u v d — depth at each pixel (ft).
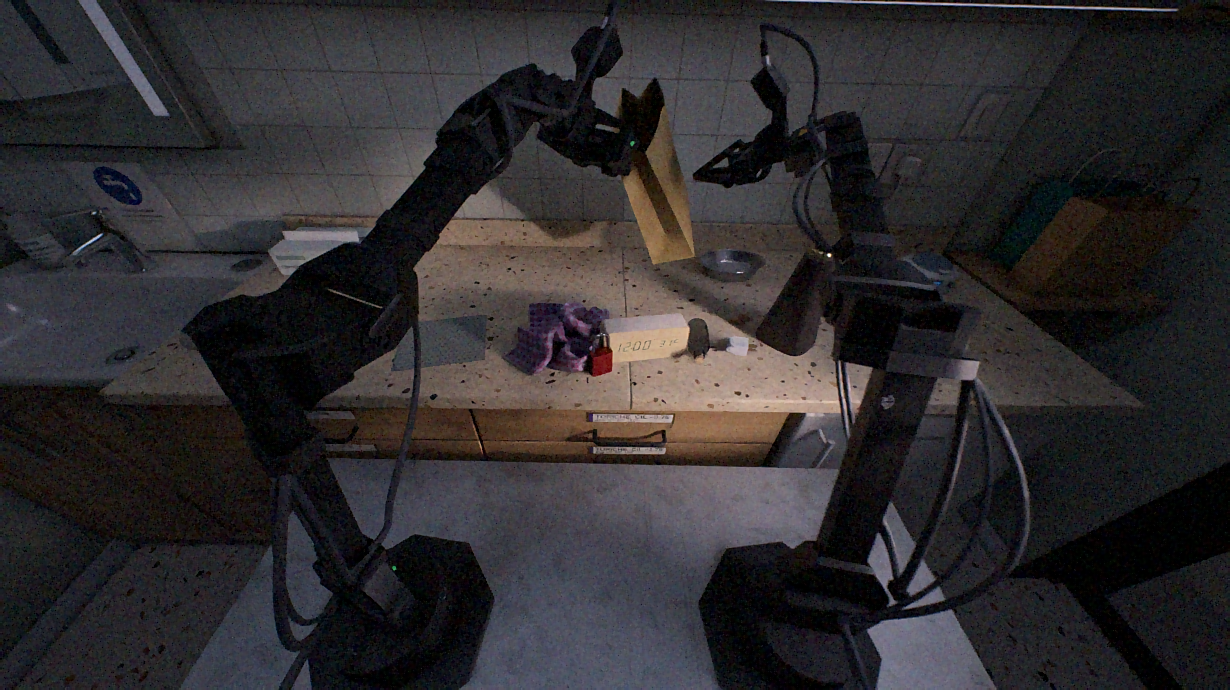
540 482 2.094
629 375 2.212
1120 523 3.198
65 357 3.023
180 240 3.315
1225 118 2.672
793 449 2.475
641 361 2.271
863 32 2.392
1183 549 3.204
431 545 1.812
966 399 1.061
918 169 2.902
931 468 2.628
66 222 3.207
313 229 3.049
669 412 2.229
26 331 3.133
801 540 1.891
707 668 1.517
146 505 3.450
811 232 1.476
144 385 2.056
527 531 1.898
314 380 0.786
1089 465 3.388
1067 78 2.569
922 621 1.649
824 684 1.301
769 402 2.065
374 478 2.093
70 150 2.839
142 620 3.648
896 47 2.441
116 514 3.567
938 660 1.550
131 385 2.054
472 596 1.660
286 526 0.842
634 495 2.049
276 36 2.403
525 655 1.536
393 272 0.929
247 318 0.803
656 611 1.657
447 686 1.440
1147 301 2.863
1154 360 2.999
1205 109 2.689
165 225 3.225
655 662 1.528
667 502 2.023
